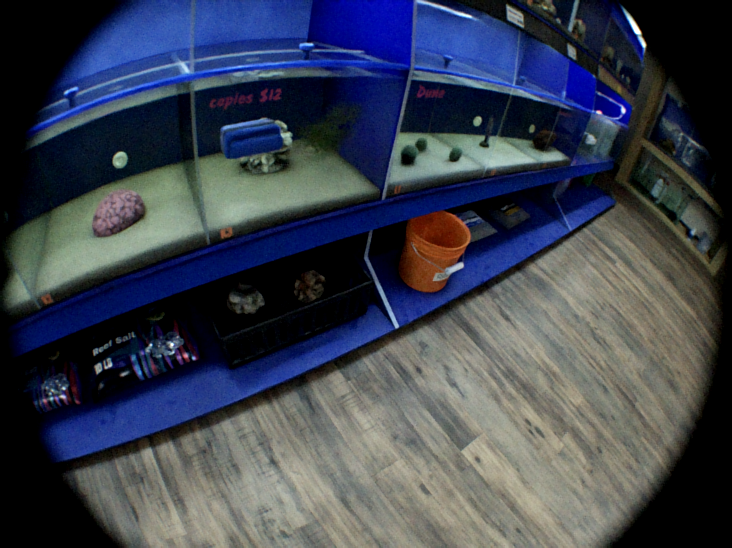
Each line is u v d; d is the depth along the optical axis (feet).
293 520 1.787
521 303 3.675
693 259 6.477
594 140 4.203
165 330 2.312
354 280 2.996
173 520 1.537
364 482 2.085
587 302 3.908
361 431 2.384
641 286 4.529
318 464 2.137
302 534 1.719
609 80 3.755
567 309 3.736
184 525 1.539
